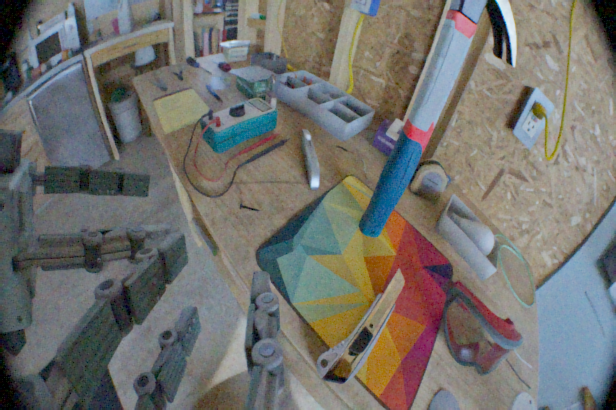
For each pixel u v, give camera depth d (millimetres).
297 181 367
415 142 212
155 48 1575
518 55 259
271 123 437
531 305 298
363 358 202
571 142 222
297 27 733
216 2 3537
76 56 693
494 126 371
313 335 221
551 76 214
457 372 212
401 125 495
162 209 1247
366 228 311
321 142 463
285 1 700
